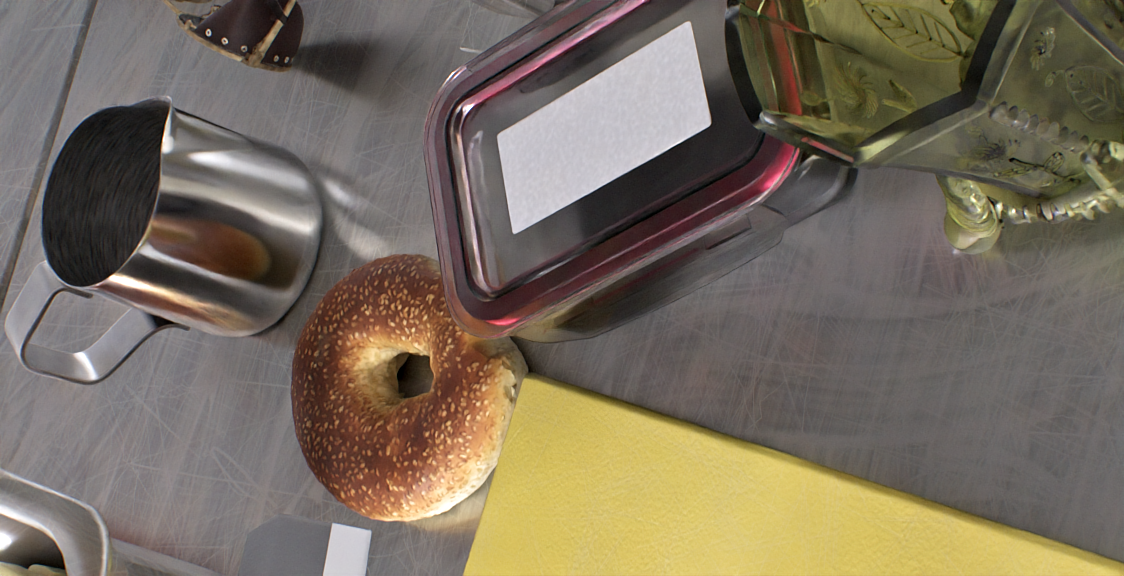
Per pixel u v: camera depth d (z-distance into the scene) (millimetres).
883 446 672
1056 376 638
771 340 710
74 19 1023
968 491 649
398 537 804
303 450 810
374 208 854
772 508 666
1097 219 641
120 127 865
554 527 723
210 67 945
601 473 715
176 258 823
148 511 904
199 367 904
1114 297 632
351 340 806
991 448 647
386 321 795
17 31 1054
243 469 871
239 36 867
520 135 729
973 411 654
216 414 889
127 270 817
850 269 696
